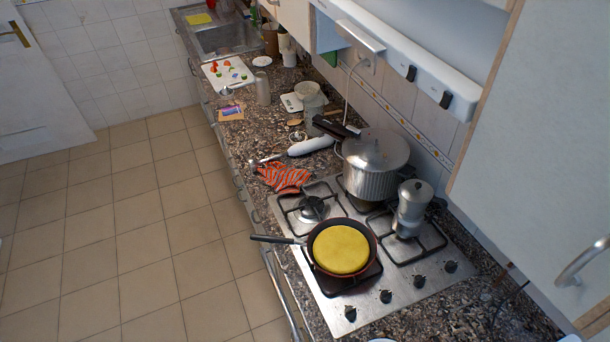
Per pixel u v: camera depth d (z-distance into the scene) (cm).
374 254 107.6
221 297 204.4
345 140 124.7
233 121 172.6
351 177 123.3
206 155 291.6
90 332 193.8
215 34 254.6
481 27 49.5
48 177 282.0
